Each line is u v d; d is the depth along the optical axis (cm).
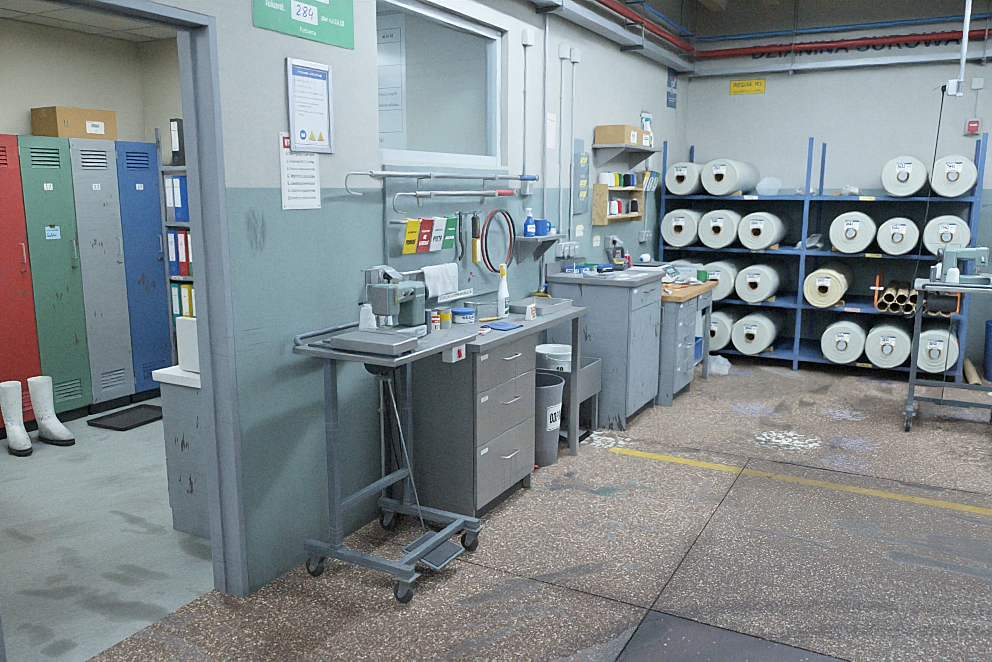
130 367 543.1
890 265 693.4
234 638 266.3
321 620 277.5
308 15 295.2
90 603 288.4
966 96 647.4
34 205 475.1
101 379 524.9
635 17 567.7
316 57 301.5
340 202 321.2
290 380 304.3
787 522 359.8
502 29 429.7
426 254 377.2
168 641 264.4
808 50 697.6
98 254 514.7
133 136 587.1
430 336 312.5
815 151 707.7
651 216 685.4
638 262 627.1
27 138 468.0
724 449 460.0
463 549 313.9
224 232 269.3
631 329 480.2
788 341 721.7
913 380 498.5
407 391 331.9
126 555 326.0
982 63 638.2
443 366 343.9
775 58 711.3
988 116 642.5
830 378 632.3
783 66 694.4
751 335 678.6
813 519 363.2
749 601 291.0
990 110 641.2
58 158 486.5
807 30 685.1
